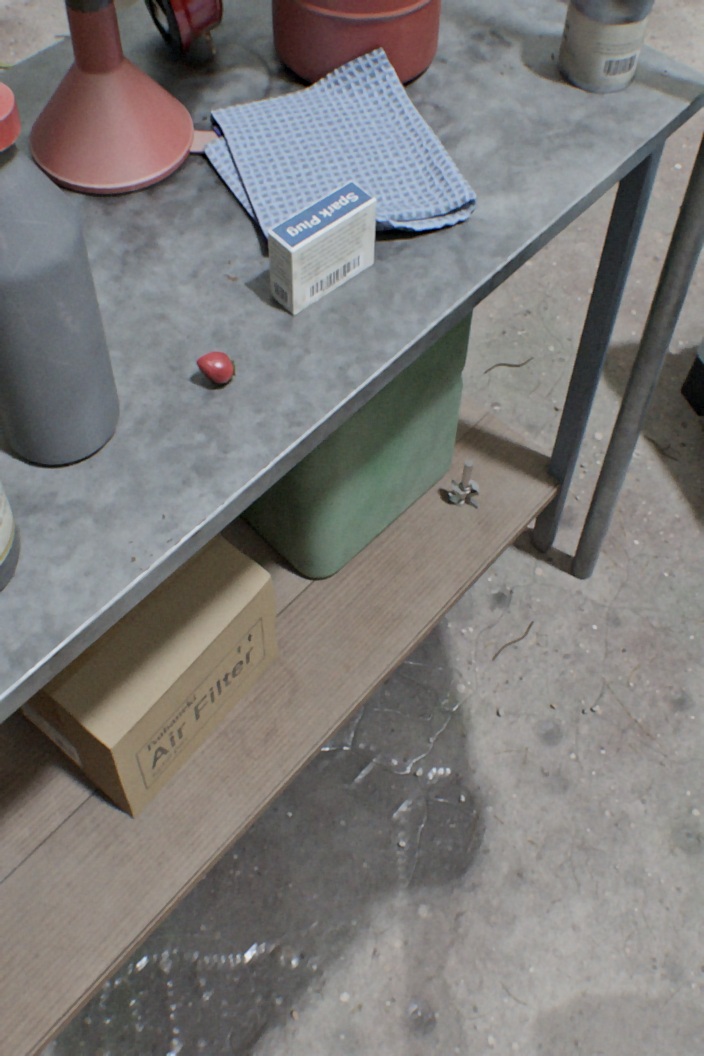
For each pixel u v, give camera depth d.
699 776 1.431
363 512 1.345
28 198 0.597
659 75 1.044
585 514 1.677
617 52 0.990
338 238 0.812
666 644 1.547
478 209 0.914
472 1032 1.236
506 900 1.325
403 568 1.406
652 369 1.267
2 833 1.181
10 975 1.096
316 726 1.271
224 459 0.744
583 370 1.340
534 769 1.427
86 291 0.654
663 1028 1.247
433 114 0.991
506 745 1.445
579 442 1.452
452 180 0.900
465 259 0.876
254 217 0.886
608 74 1.007
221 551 1.203
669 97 1.023
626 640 1.548
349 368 0.799
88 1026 1.223
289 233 0.791
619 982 1.275
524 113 0.998
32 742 1.244
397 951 1.285
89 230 0.877
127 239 0.873
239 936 1.287
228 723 1.268
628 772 1.430
